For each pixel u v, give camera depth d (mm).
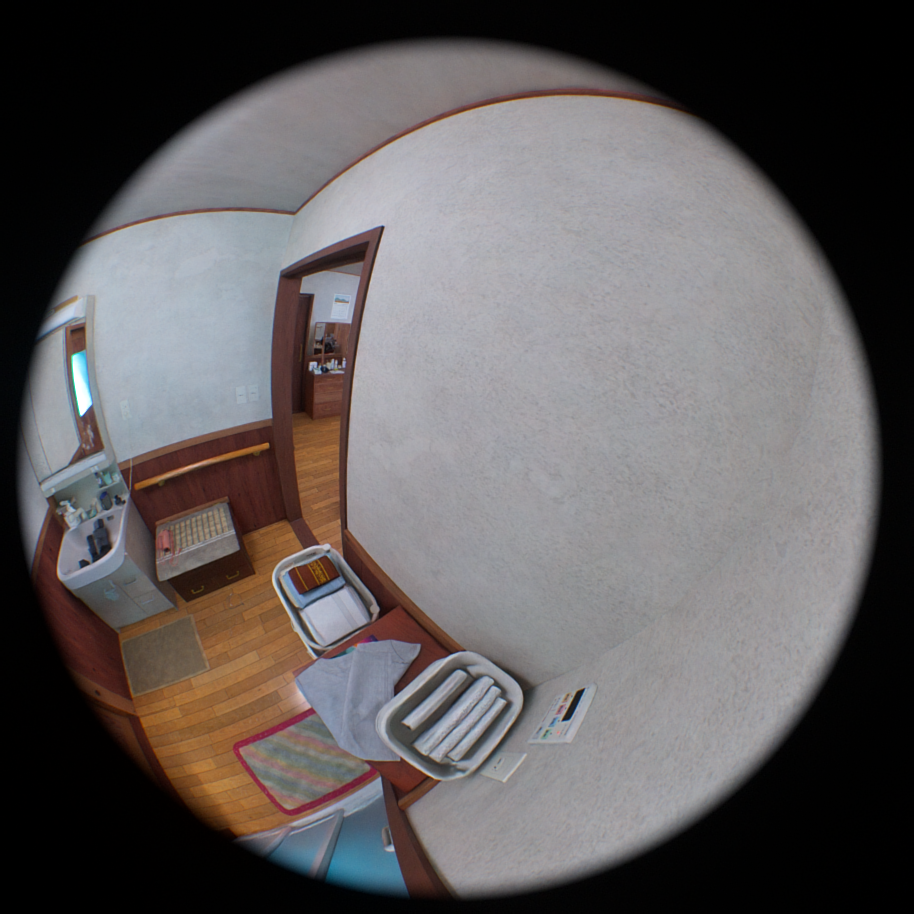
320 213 563
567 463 321
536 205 212
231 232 547
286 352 1241
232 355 1017
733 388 146
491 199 244
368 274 461
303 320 2966
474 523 464
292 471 1727
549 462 338
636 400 238
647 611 270
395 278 424
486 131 160
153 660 420
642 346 213
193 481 1110
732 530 171
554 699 315
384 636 638
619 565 296
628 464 264
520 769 182
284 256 881
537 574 398
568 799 70
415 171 288
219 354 944
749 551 131
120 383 442
